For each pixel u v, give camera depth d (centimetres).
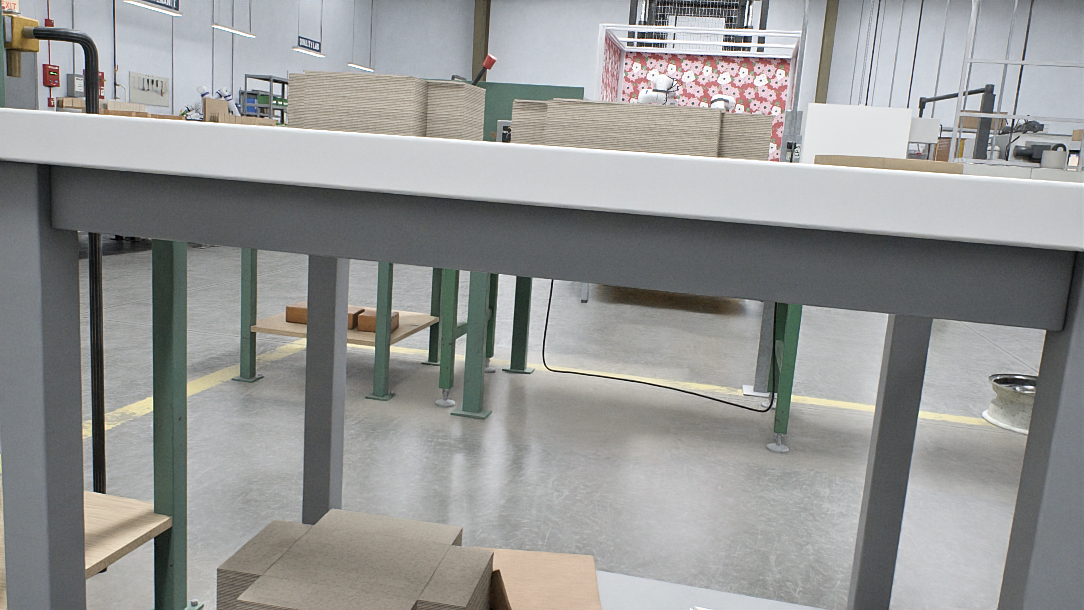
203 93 1407.9
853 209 57.0
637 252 65.1
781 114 560.0
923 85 2018.4
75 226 75.6
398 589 102.5
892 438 118.9
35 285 75.6
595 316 474.2
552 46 2193.0
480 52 2170.5
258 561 106.8
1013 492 242.8
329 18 2025.9
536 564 135.7
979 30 1975.2
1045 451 60.4
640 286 65.4
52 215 75.9
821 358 406.4
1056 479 59.6
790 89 553.8
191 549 174.3
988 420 314.9
